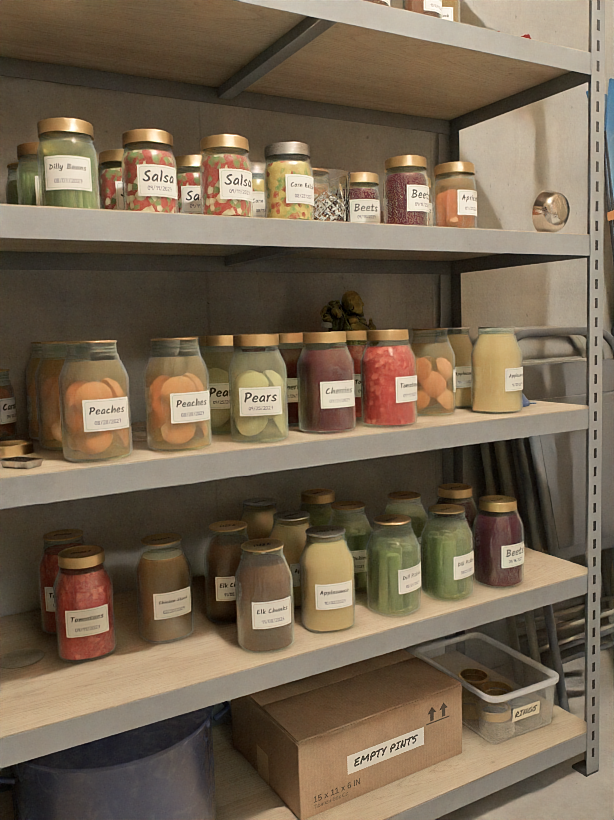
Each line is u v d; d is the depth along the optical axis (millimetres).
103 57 1329
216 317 1565
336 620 1251
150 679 1107
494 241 1318
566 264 2076
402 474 1842
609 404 1883
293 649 1194
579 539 1758
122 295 1463
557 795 1493
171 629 1234
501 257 1695
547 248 1384
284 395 1162
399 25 1185
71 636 1160
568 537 1742
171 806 1145
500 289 1960
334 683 1479
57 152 1042
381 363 1260
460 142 1857
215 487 1592
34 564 1416
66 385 1016
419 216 1268
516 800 1481
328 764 1312
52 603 1272
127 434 1045
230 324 1582
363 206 1382
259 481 1644
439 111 1733
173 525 1551
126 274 1464
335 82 1505
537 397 1808
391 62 1401
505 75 1496
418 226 1235
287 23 1207
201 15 1166
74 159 980
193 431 1092
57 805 1099
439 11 1271
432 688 1446
